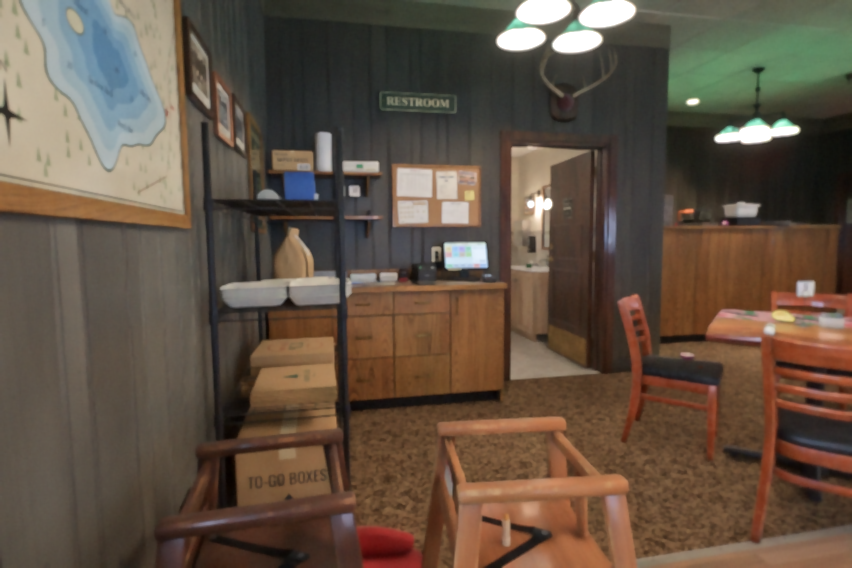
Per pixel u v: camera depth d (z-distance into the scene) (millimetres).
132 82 1053
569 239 4656
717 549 1827
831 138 7406
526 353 5023
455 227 3857
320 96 3566
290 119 3537
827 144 7467
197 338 1544
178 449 1328
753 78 5490
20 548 655
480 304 3403
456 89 3768
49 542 721
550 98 3909
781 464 2512
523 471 2462
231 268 2104
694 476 2394
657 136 4156
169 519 812
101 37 912
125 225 1020
